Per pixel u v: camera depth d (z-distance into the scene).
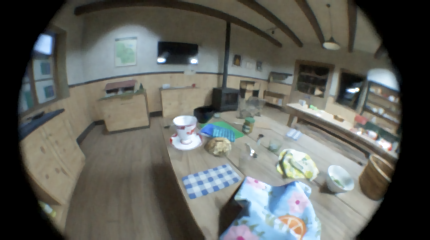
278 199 0.212
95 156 1.059
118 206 0.589
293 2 0.818
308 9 0.732
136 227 0.469
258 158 0.416
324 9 0.572
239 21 2.014
